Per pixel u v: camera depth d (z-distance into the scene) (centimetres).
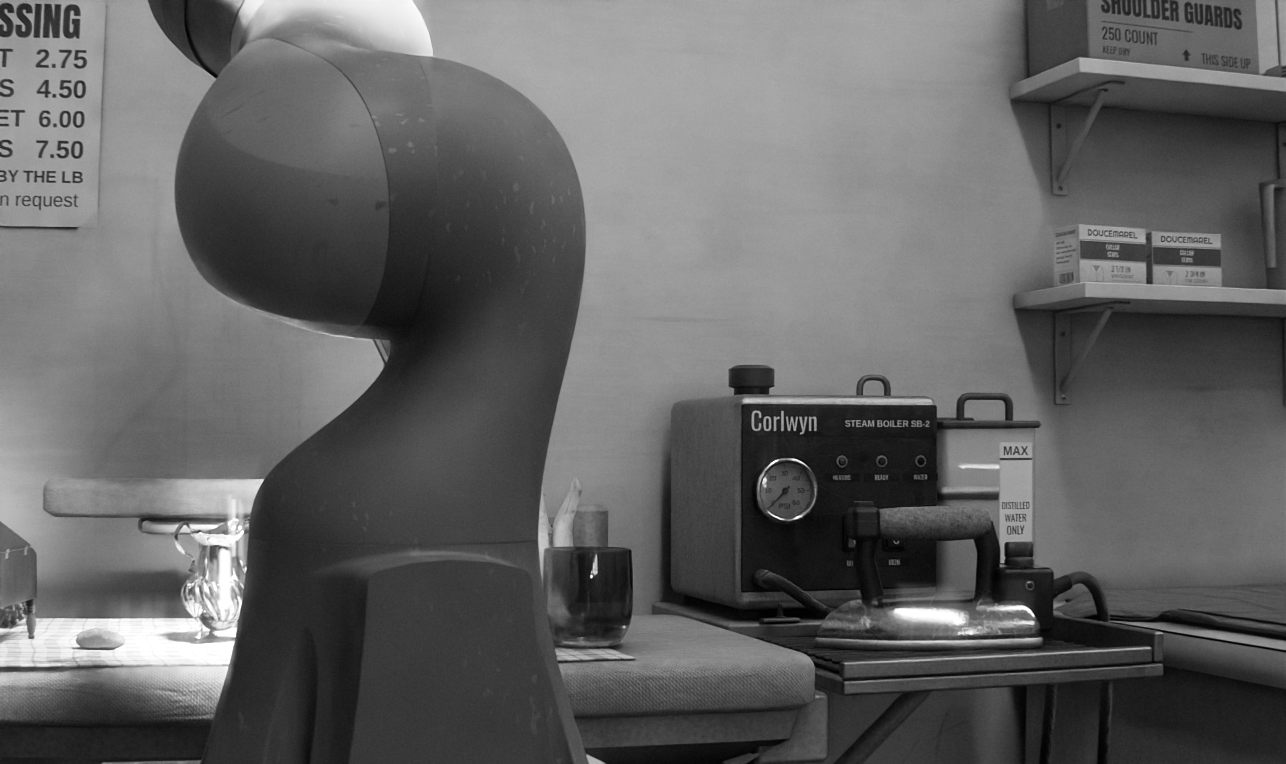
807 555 189.7
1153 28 217.1
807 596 182.1
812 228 222.6
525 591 96.1
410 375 104.4
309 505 100.5
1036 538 228.9
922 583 192.9
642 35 218.1
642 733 150.5
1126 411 232.9
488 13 213.4
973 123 228.8
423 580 94.3
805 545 189.6
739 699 150.9
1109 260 218.1
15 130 198.6
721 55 220.5
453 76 104.1
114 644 149.5
